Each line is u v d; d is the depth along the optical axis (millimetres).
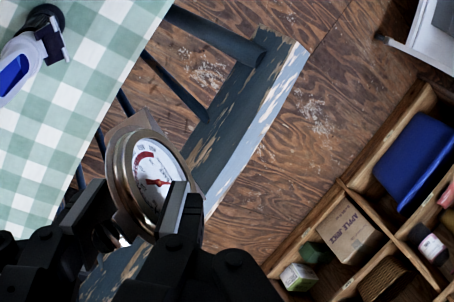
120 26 286
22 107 289
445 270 1449
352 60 1367
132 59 309
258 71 270
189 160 316
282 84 253
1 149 302
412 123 1579
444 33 1183
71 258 103
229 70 1188
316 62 1306
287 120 1422
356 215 1640
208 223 1603
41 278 78
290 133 1470
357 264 1695
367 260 1722
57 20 247
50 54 179
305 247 1838
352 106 1523
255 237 1810
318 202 1841
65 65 286
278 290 1879
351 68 1390
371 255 1705
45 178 341
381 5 1255
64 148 332
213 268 88
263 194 1631
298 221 1878
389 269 1412
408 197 1435
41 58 175
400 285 1579
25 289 70
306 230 1813
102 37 286
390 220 1743
